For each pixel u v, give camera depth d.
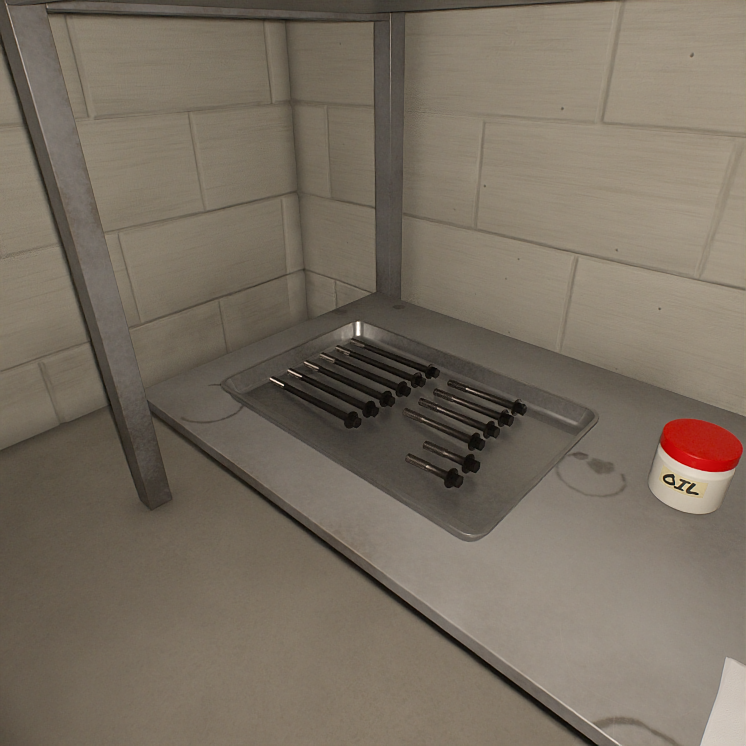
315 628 0.739
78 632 0.737
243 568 0.825
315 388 0.877
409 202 1.168
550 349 1.071
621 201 0.881
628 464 0.714
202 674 0.686
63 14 0.916
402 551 0.594
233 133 1.210
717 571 0.568
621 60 0.806
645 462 0.717
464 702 0.654
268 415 0.765
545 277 1.021
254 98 1.219
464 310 1.178
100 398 1.189
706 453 0.604
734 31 0.709
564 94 0.877
